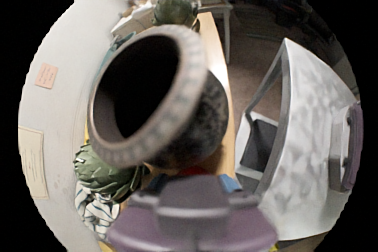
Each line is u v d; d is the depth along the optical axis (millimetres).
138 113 151
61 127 172
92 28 182
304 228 79
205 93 69
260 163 677
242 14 1177
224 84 174
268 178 162
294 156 136
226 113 87
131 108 136
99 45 260
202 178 60
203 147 80
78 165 82
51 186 94
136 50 67
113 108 83
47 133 117
